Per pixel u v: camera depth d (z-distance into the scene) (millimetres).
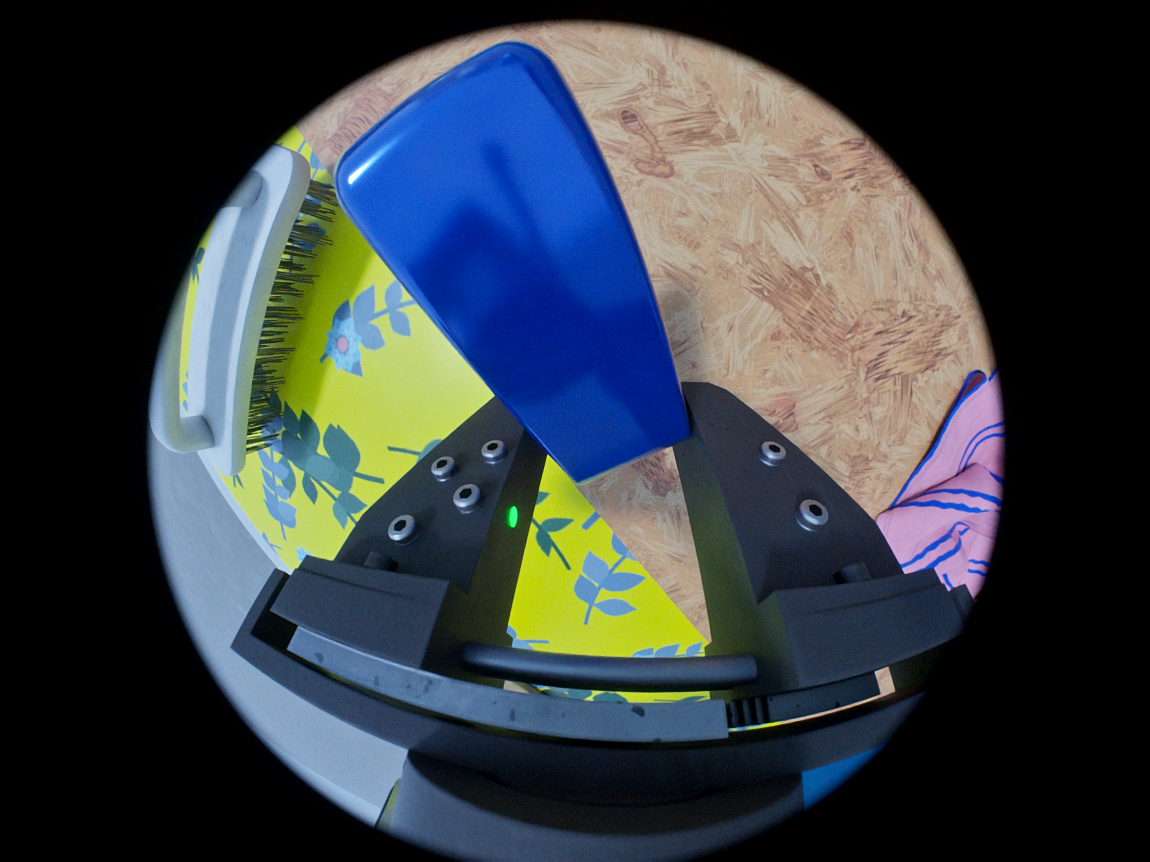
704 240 104
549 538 162
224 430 110
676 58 72
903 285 94
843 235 93
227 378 99
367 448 155
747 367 119
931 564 114
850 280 99
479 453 71
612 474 142
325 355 138
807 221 94
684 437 75
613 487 145
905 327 101
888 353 107
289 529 190
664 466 138
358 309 128
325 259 120
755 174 90
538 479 92
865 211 86
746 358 118
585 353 52
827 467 130
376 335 132
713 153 90
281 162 62
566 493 151
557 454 71
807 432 125
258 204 69
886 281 96
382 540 52
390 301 126
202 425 108
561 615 183
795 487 54
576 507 154
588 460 75
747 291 109
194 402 108
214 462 121
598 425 66
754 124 81
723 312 113
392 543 52
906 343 103
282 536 195
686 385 88
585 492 147
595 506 149
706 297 112
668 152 92
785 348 114
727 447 65
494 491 60
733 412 75
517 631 194
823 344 111
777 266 103
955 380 103
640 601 173
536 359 51
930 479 119
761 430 69
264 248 77
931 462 116
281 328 134
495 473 65
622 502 147
